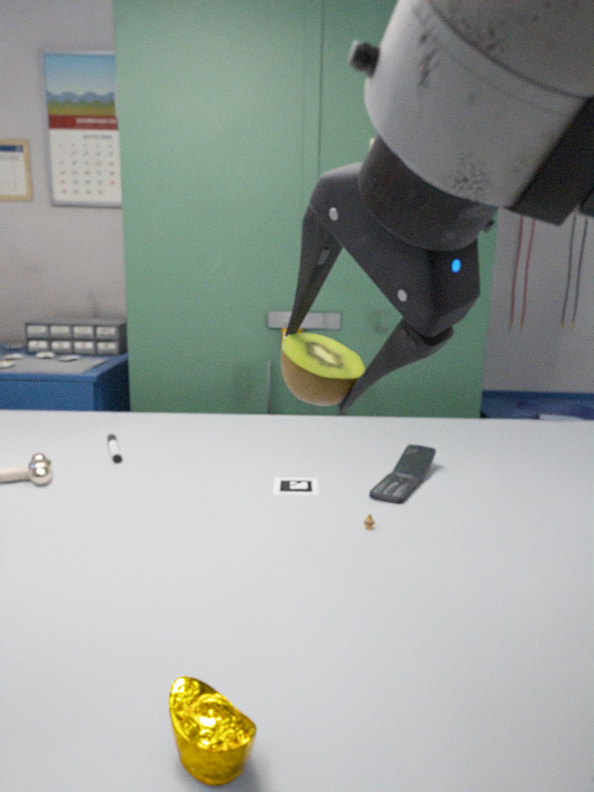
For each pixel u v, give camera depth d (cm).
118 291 194.5
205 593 64.2
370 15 132.6
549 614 61.7
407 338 30.5
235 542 75.8
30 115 182.9
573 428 132.1
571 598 64.7
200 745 40.3
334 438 120.9
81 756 43.0
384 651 55.3
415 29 19.5
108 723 46.1
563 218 22.3
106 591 64.1
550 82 18.1
